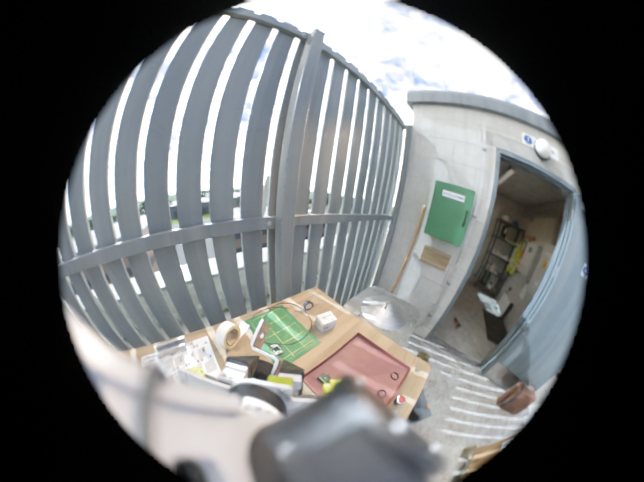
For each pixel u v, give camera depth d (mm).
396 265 1496
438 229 977
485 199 722
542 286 362
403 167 1173
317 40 204
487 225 757
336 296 1292
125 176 154
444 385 765
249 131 389
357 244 1190
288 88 369
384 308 858
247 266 618
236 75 225
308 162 615
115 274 196
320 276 1015
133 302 265
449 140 785
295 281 867
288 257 647
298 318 564
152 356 218
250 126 381
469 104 451
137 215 233
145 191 231
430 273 1232
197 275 464
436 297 1207
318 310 621
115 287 197
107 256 154
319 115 524
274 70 285
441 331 1404
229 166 408
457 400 579
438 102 654
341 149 702
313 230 811
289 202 544
